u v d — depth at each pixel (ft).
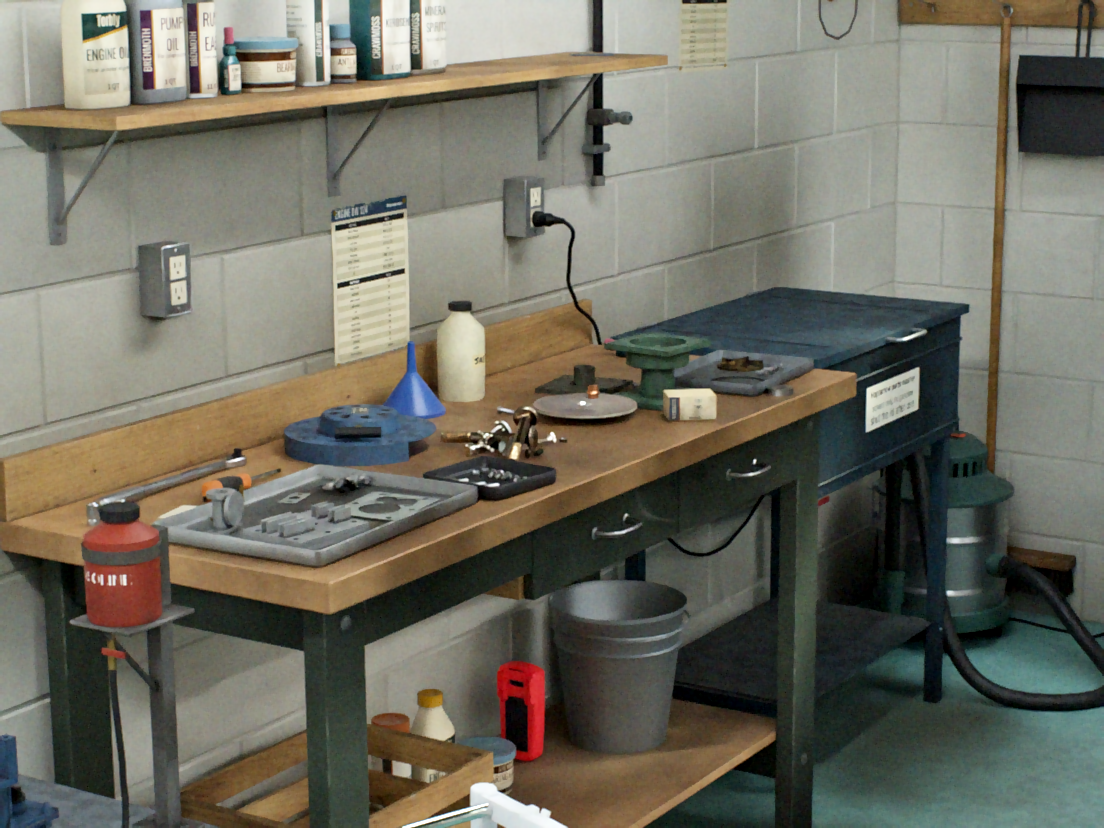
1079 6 17.654
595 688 13.863
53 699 11.055
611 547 12.096
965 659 16.900
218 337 11.997
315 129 12.487
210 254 11.889
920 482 16.980
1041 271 18.513
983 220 18.697
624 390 13.615
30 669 11.090
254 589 10.000
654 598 14.408
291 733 12.908
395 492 11.225
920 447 16.037
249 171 12.058
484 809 8.261
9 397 10.771
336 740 10.210
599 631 13.721
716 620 17.187
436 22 12.605
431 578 10.703
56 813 9.548
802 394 13.482
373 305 13.101
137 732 11.801
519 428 12.027
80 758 11.122
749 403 13.237
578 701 13.974
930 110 18.765
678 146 15.898
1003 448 18.978
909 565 17.998
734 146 16.592
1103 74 17.545
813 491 14.130
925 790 15.292
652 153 15.605
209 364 11.960
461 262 13.814
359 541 10.198
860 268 18.662
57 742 11.097
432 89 12.129
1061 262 18.408
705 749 14.046
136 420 11.533
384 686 13.649
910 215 19.034
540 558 11.504
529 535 11.392
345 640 10.184
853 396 14.083
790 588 14.099
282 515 10.380
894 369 15.503
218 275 11.941
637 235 15.557
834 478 14.849
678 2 15.676
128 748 11.756
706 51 16.072
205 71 11.065
